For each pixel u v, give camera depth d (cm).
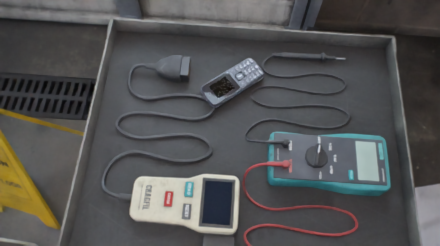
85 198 56.6
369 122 62.6
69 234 53.8
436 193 75.1
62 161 149.7
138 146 60.1
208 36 69.0
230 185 55.3
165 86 64.6
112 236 54.4
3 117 156.9
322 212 56.4
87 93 162.4
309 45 68.7
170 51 67.6
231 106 63.3
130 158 59.2
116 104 63.0
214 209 53.8
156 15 172.2
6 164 110.2
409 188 56.0
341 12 167.6
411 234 54.5
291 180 54.9
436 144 155.9
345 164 55.8
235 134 61.3
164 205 53.7
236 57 67.3
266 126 62.0
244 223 55.5
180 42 68.4
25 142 152.6
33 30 175.1
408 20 169.3
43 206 126.3
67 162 149.5
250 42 68.7
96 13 172.7
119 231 54.7
